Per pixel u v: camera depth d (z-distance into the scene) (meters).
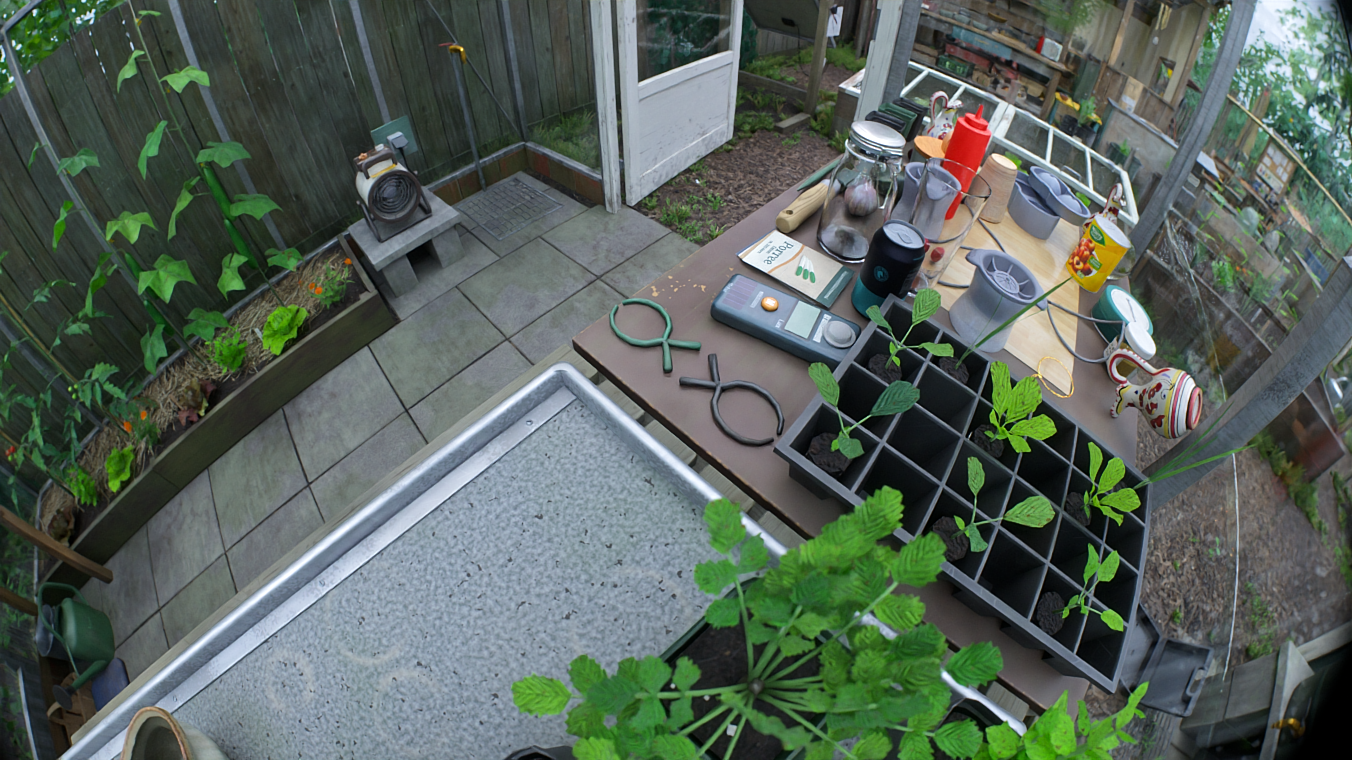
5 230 0.475
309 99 1.414
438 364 1.440
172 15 0.688
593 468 0.348
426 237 1.603
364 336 1.483
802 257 0.510
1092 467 0.234
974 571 0.234
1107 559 0.176
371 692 0.223
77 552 0.664
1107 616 0.157
